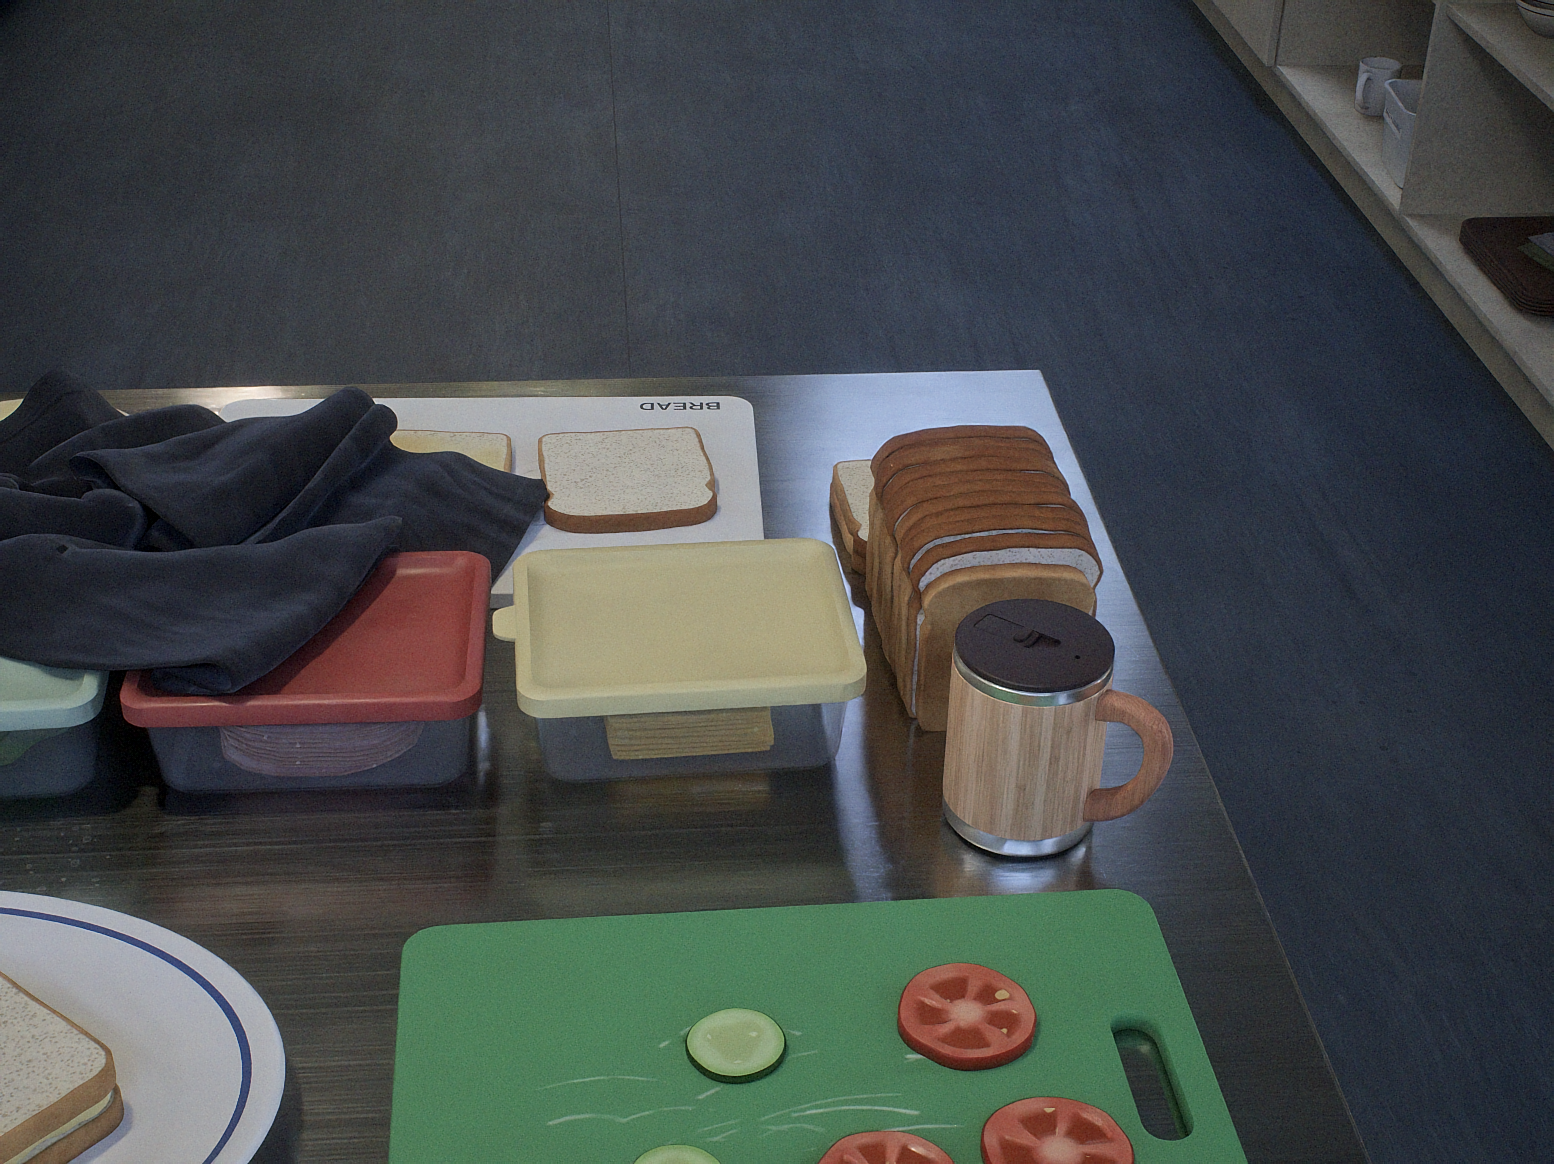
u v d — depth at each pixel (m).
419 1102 0.934
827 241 4.009
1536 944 2.402
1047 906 1.051
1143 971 1.014
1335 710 2.774
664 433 1.427
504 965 1.008
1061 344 3.662
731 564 1.217
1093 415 3.447
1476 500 3.242
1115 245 4.022
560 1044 0.965
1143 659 1.256
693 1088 0.944
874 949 1.023
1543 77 3.357
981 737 1.067
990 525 1.158
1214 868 1.097
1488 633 2.934
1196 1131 0.929
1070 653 1.064
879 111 4.599
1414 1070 2.234
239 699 1.086
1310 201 4.225
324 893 1.066
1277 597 3.000
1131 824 1.126
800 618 1.173
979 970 1.001
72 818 1.112
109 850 1.091
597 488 1.363
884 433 1.482
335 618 1.163
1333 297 3.847
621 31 5.013
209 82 4.666
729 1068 0.949
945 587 1.143
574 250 3.951
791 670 1.131
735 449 1.434
